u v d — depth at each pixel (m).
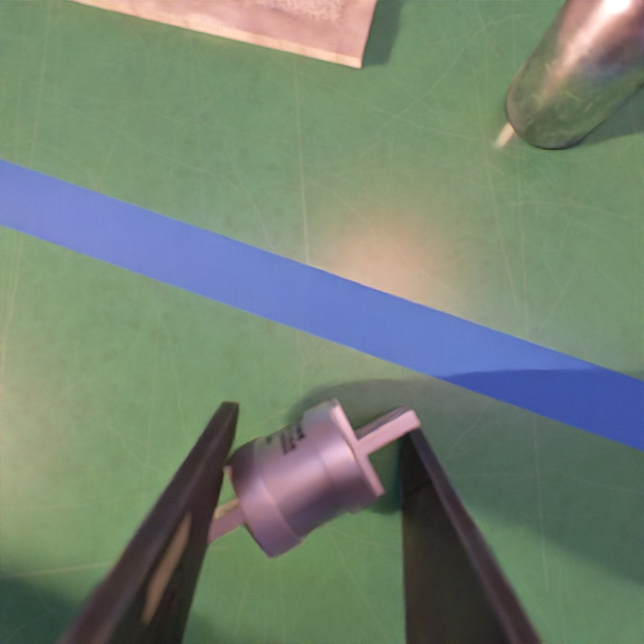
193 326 0.120
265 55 0.131
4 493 0.114
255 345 0.119
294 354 0.119
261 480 0.088
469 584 0.062
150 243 0.123
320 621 0.110
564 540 0.113
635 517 0.114
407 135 0.128
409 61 0.132
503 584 0.058
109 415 0.117
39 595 0.110
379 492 0.094
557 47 0.100
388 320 0.121
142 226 0.124
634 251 0.124
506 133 0.129
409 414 0.097
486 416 0.117
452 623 0.065
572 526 0.114
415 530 0.090
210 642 0.109
